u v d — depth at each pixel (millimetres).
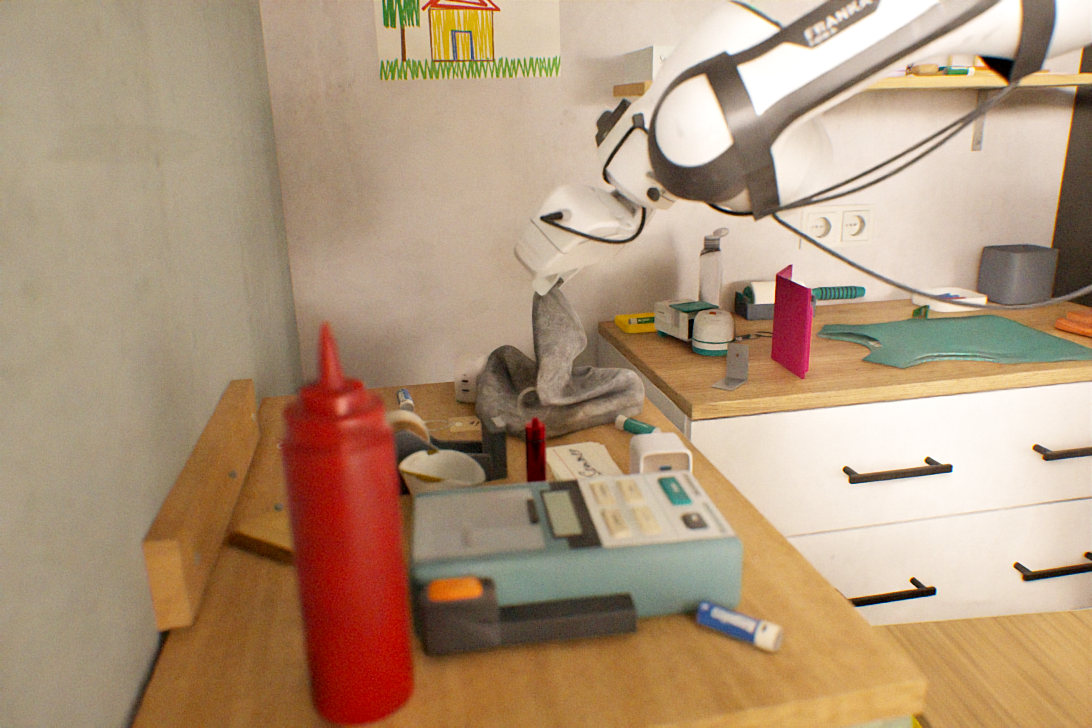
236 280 851
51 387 371
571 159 1391
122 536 447
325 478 375
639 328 1389
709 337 1239
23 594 328
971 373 1138
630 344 1324
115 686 419
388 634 410
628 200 797
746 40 646
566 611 474
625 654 469
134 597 459
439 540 554
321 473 374
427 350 1435
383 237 1364
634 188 716
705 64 580
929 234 1572
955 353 1197
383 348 1418
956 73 1339
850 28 523
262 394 958
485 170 1367
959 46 516
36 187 372
